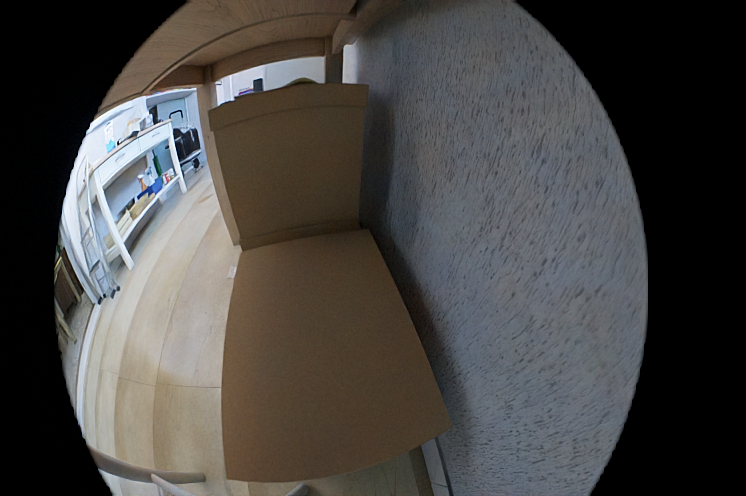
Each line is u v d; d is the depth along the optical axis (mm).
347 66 512
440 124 193
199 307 538
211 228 840
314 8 92
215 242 761
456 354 247
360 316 259
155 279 603
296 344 230
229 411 168
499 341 164
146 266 659
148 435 221
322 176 318
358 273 307
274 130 235
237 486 249
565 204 66
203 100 300
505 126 100
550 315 96
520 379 128
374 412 185
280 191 315
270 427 166
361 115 252
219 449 295
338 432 171
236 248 731
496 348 168
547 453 65
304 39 284
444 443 269
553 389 83
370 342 237
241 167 258
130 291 537
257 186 293
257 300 266
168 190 1563
